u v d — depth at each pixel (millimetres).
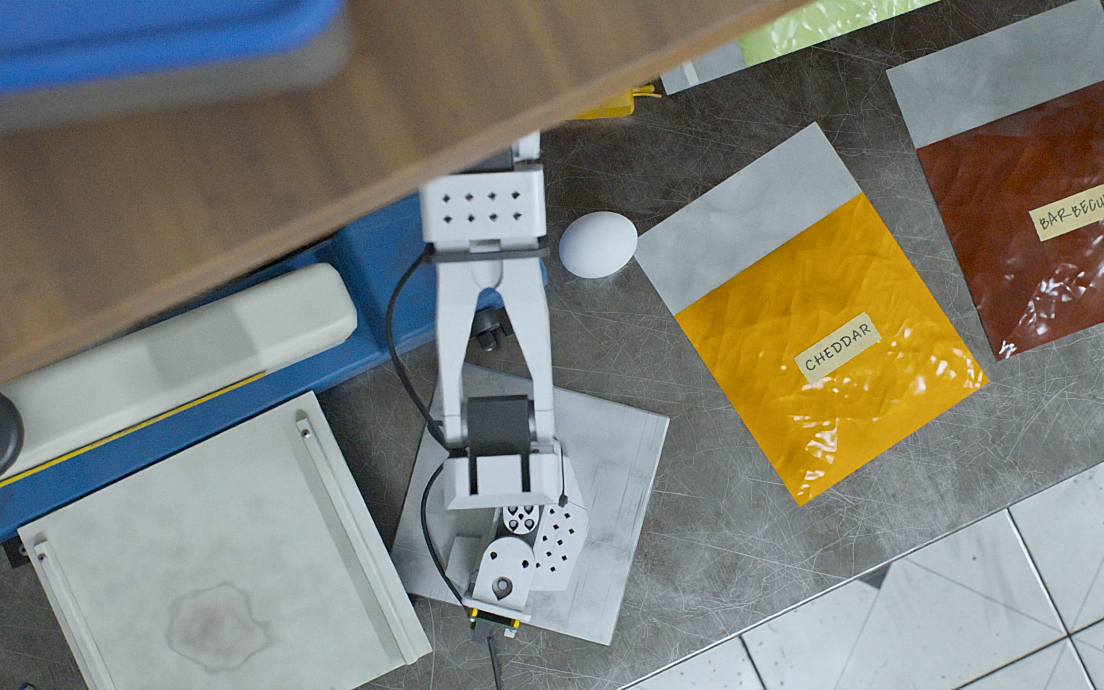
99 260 270
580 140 775
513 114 271
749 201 773
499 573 679
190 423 706
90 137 272
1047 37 777
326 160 271
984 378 767
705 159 774
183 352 625
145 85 272
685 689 1650
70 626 690
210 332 632
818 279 755
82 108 272
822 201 773
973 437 766
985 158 761
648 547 764
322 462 693
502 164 473
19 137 272
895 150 774
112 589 700
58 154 271
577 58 272
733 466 766
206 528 701
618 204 773
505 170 474
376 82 272
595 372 769
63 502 706
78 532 701
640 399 768
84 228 271
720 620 762
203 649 698
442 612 763
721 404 768
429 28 272
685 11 272
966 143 766
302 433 693
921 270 771
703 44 280
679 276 771
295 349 649
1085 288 752
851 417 748
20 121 272
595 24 272
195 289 286
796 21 767
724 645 1652
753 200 773
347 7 273
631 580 763
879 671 1650
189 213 271
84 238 271
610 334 770
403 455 767
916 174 773
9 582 764
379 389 769
